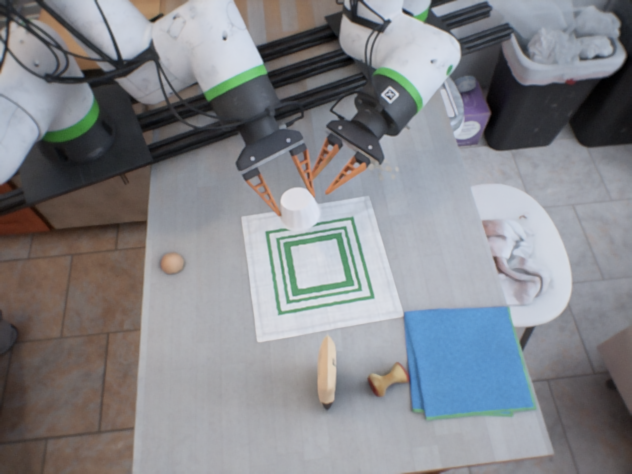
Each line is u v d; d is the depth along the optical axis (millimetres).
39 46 843
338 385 842
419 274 940
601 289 1915
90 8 710
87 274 1957
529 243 1295
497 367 851
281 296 918
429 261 953
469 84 2094
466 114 2079
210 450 794
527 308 1213
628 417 1691
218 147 1088
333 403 828
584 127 2186
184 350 872
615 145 2242
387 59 872
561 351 1801
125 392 1739
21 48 827
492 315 894
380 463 784
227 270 946
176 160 1071
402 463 784
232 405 827
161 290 927
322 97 1122
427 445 796
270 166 1062
